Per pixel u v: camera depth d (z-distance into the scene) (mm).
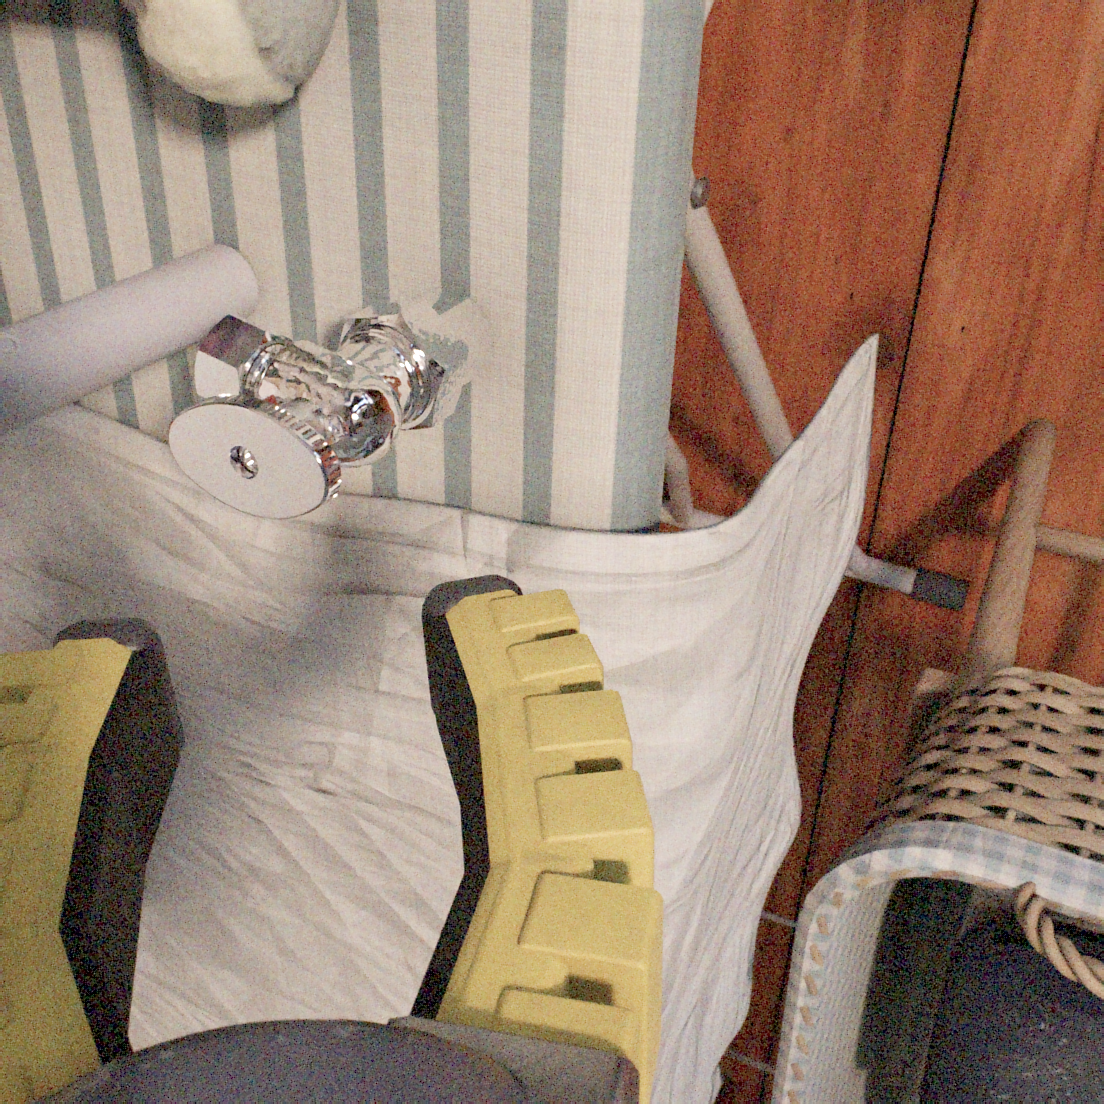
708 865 374
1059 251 1025
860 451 409
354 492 319
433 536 302
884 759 1348
